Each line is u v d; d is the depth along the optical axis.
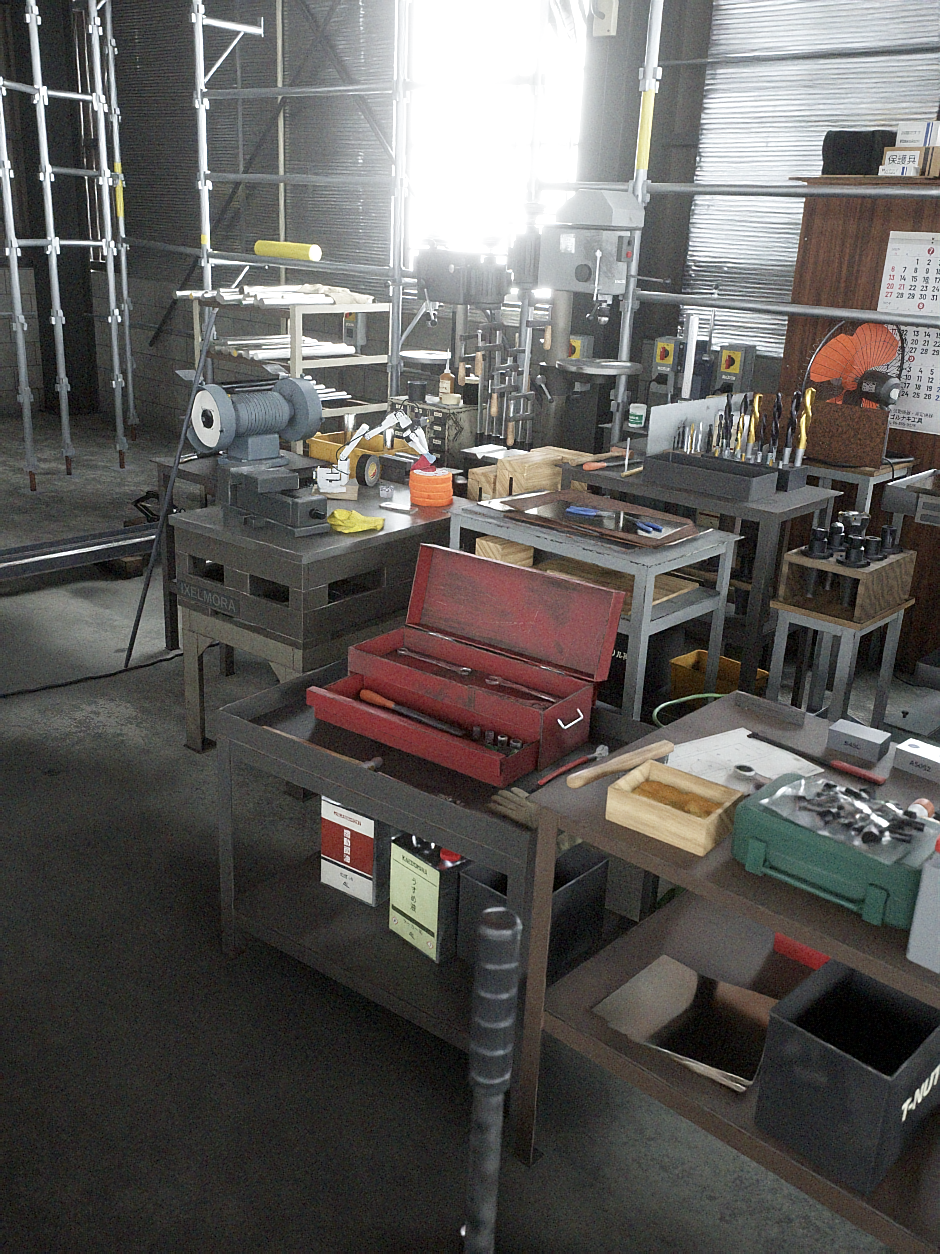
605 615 2.742
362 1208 2.182
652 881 2.764
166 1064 2.518
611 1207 2.211
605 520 3.505
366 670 2.821
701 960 2.340
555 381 4.912
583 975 2.275
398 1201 2.200
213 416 4.355
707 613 3.932
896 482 3.879
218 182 8.387
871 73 5.159
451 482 4.021
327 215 7.695
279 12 7.541
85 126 9.534
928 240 4.545
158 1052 2.552
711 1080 2.006
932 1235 1.734
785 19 5.365
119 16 8.743
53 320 7.426
